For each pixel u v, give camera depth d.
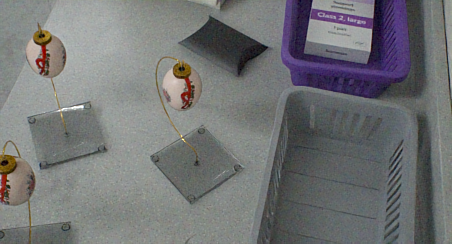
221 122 0.888
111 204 0.797
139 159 0.842
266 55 0.974
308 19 1.026
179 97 0.734
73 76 0.929
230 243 0.770
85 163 0.834
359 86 0.938
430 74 0.864
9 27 2.301
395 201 0.819
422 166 0.830
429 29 0.911
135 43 0.978
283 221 0.791
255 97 0.919
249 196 0.814
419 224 0.799
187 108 0.755
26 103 0.894
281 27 1.015
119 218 0.785
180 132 0.873
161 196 0.808
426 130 0.838
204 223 0.786
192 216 0.792
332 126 0.892
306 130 0.872
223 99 0.914
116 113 0.889
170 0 1.044
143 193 0.809
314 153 0.859
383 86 0.893
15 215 0.781
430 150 0.803
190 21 1.014
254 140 0.870
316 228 0.786
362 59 0.960
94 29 0.993
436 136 0.785
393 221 0.800
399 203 0.756
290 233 0.781
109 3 1.032
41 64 0.758
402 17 0.929
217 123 0.886
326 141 0.872
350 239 0.779
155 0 1.042
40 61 0.755
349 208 0.807
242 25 1.014
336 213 0.801
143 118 0.886
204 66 0.954
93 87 0.918
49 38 0.751
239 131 0.879
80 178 0.819
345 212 0.801
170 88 0.732
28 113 0.882
